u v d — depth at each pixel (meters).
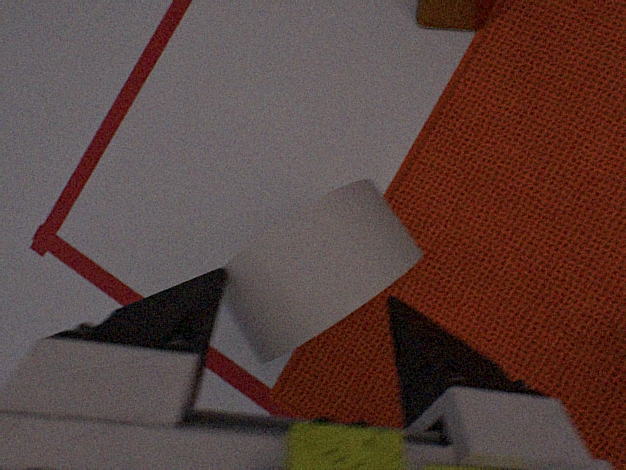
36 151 0.387
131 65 0.373
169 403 0.087
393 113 0.323
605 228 0.287
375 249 0.151
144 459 0.076
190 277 0.348
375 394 0.309
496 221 0.301
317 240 0.146
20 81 0.396
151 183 0.361
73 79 0.384
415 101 0.321
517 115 0.303
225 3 0.359
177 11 0.367
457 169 0.309
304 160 0.335
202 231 0.348
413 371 0.138
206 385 0.339
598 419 0.280
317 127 0.335
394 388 0.307
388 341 0.310
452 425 0.108
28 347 0.374
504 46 0.308
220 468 0.078
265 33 0.349
